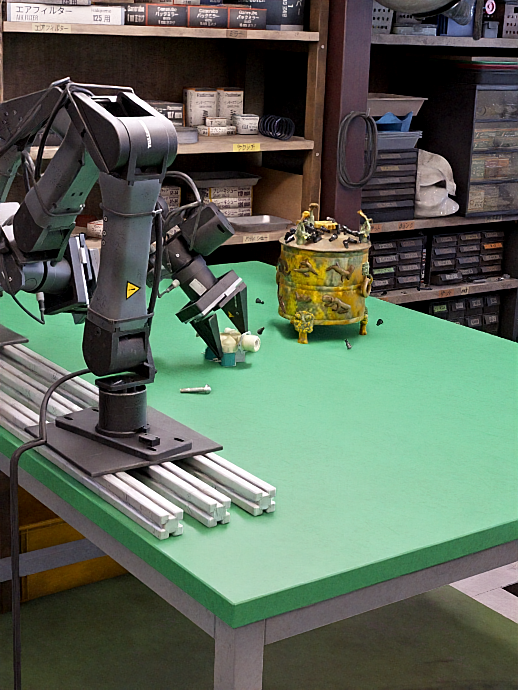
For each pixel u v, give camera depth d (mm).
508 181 3434
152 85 3155
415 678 2604
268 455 1567
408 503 1427
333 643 2737
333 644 2733
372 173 3020
